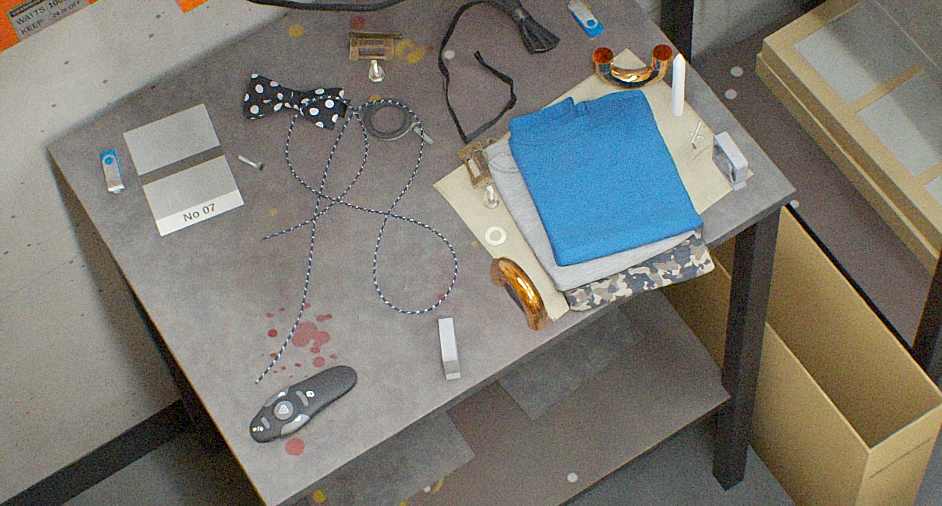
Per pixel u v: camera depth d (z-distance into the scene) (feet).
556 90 7.193
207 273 6.925
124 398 9.133
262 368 6.722
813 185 9.138
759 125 9.324
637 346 8.579
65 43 6.967
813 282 8.694
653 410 8.422
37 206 7.613
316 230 6.977
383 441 6.560
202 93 7.310
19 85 7.001
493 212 6.955
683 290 9.088
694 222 6.728
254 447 6.577
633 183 6.832
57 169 7.504
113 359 8.809
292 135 7.186
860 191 9.081
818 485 8.795
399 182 7.049
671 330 8.605
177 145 7.197
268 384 6.689
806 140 9.262
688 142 7.035
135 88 7.391
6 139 7.193
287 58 7.359
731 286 7.642
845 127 8.913
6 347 8.247
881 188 8.903
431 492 8.315
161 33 7.228
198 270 6.934
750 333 7.855
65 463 9.290
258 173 7.116
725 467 9.096
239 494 9.517
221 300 6.866
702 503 9.308
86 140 7.246
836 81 9.063
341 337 6.757
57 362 8.563
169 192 7.099
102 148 7.223
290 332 6.782
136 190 7.121
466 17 7.388
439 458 8.381
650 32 7.288
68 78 7.125
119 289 8.395
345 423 6.594
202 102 7.290
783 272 8.972
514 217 6.892
